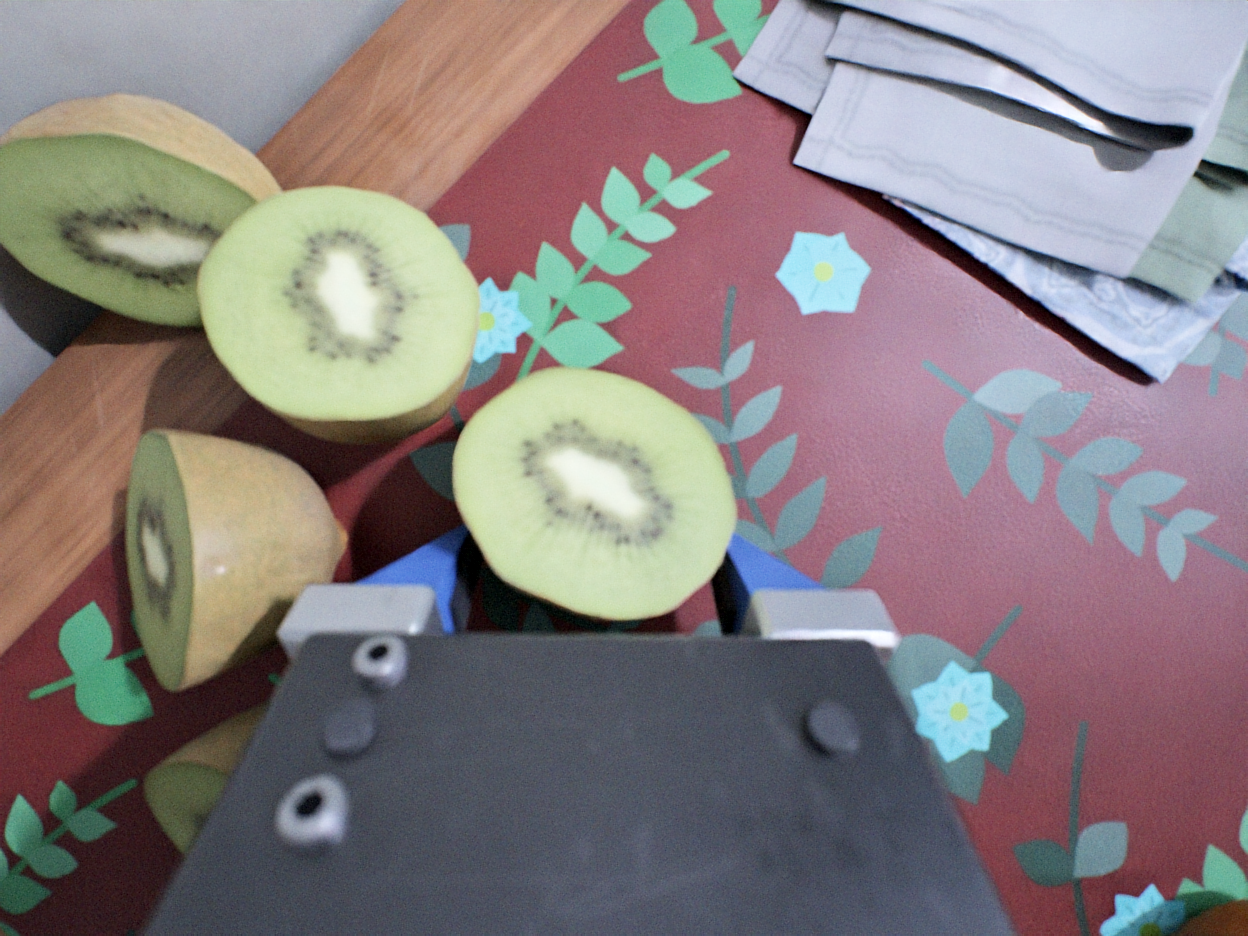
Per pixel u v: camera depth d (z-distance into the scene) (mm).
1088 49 130
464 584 110
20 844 141
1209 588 138
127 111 108
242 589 97
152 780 105
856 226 146
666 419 117
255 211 112
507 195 148
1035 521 140
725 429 143
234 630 99
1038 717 137
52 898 140
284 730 62
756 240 146
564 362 145
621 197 147
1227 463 140
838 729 62
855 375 143
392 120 155
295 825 52
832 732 62
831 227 146
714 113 148
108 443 151
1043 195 136
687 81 149
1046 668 138
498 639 73
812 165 145
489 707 65
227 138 124
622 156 148
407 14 156
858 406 143
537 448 110
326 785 55
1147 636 138
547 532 104
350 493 144
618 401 117
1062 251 137
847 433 142
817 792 58
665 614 141
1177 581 139
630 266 146
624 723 64
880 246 145
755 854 53
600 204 147
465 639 73
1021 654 138
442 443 145
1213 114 127
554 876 51
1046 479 141
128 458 151
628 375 145
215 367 152
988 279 144
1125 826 136
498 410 113
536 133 149
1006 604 139
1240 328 142
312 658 70
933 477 141
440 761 60
